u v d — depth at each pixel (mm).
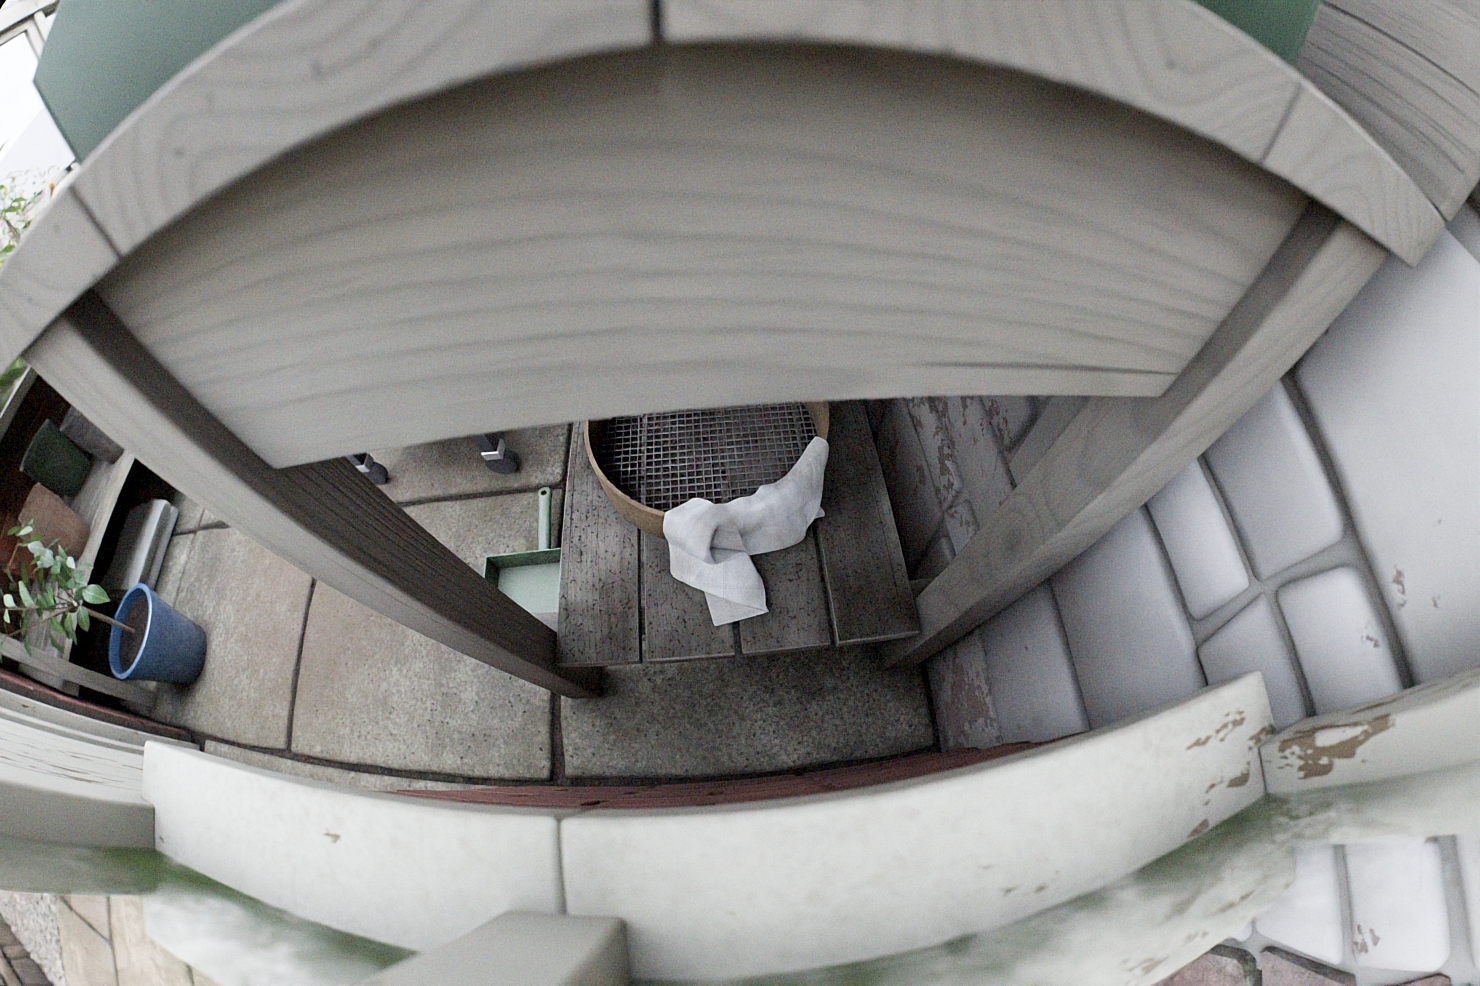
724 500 972
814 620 616
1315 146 59
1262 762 159
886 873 156
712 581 631
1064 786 168
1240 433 223
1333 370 148
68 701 341
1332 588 157
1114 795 164
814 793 364
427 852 152
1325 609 161
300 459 184
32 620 433
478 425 189
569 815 181
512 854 156
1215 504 256
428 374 158
